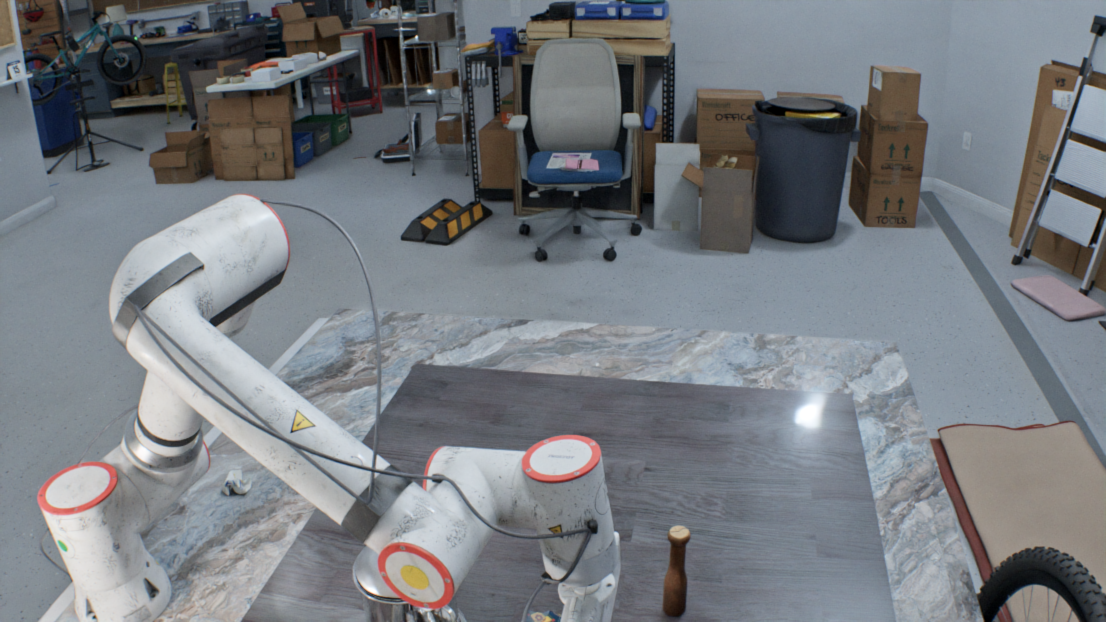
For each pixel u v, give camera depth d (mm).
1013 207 4534
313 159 6420
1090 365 3089
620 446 1418
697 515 1244
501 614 1075
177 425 1024
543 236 4253
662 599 1089
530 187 4872
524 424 1491
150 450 1052
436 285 4041
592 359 1700
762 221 4486
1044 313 3535
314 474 745
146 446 1050
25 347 3600
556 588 1117
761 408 1506
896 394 1527
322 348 1786
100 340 3636
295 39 6491
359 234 4758
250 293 900
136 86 8999
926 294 3759
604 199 4801
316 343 1808
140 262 778
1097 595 1175
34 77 6620
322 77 8565
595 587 865
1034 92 4186
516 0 5188
